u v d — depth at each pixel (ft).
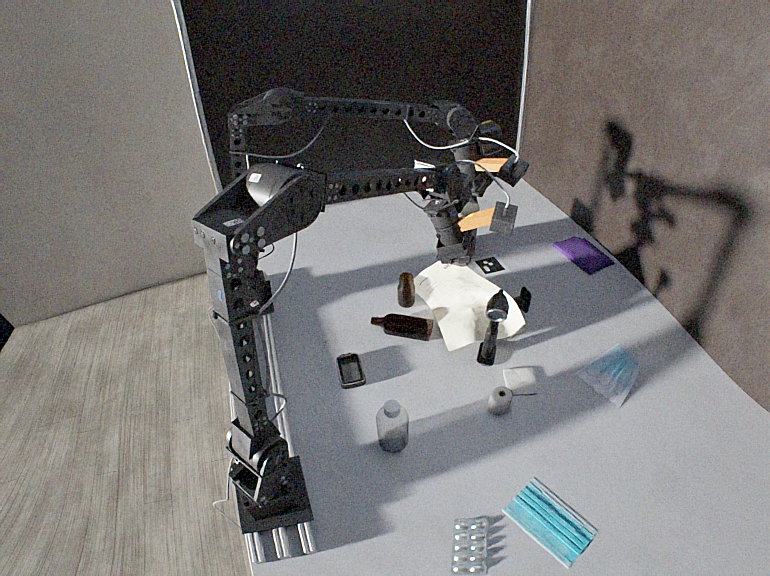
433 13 3.721
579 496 2.180
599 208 4.029
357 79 4.052
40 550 4.304
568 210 4.591
